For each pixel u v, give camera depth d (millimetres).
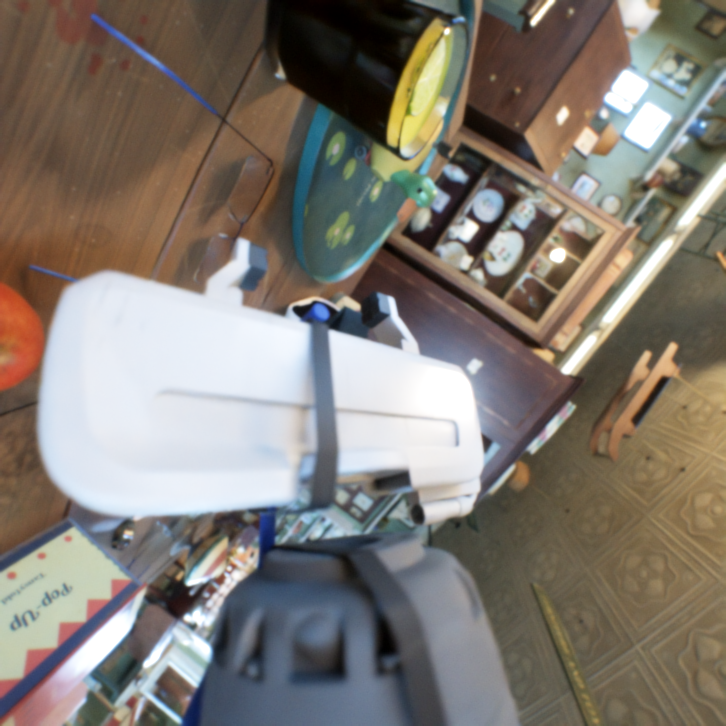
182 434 86
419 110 205
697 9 3038
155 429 80
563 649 1548
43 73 121
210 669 81
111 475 65
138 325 87
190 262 271
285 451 100
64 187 155
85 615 269
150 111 167
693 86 3352
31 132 130
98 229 184
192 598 2516
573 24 1557
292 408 113
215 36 169
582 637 1839
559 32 1579
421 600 79
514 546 3029
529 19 515
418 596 79
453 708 65
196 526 856
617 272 1908
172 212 223
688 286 3000
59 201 157
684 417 2183
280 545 126
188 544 827
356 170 410
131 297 89
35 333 142
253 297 405
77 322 75
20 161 133
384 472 123
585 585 2065
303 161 304
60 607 263
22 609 248
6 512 247
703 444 1925
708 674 1228
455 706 66
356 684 64
